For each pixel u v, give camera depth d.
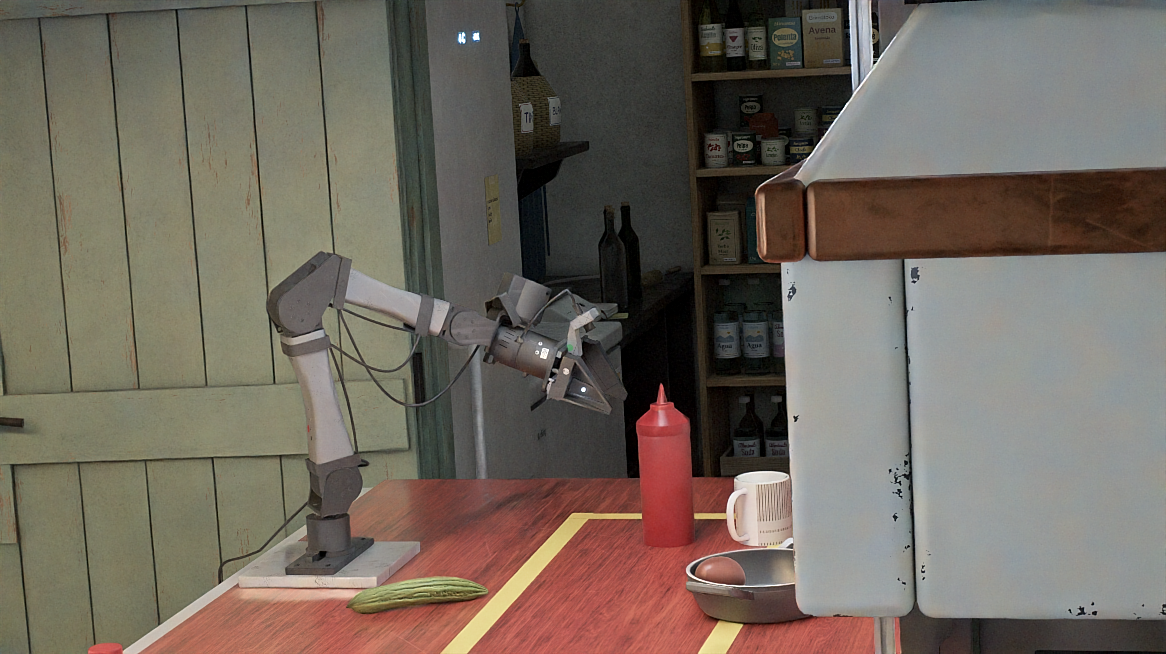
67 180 4.121
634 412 7.201
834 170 0.366
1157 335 0.354
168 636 3.012
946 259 0.360
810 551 0.372
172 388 4.148
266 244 4.102
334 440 3.270
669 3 7.442
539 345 3.351
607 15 7.498
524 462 4.914
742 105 7.285
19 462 4.192
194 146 4.089
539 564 3.283
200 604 3.179
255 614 3.098
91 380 4.172
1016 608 0.366
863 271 0.363
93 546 4.219
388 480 3.930
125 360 4.160
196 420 4.146
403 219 4.120
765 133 7.190
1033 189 0.352
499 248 4.759
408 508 3.701
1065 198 0.351
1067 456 0.360
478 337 3.331
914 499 0.368
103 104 4.094
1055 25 0.371
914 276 0.362
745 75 7.034
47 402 4.170
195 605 3.175
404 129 4.109
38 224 4.139
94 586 4.230
